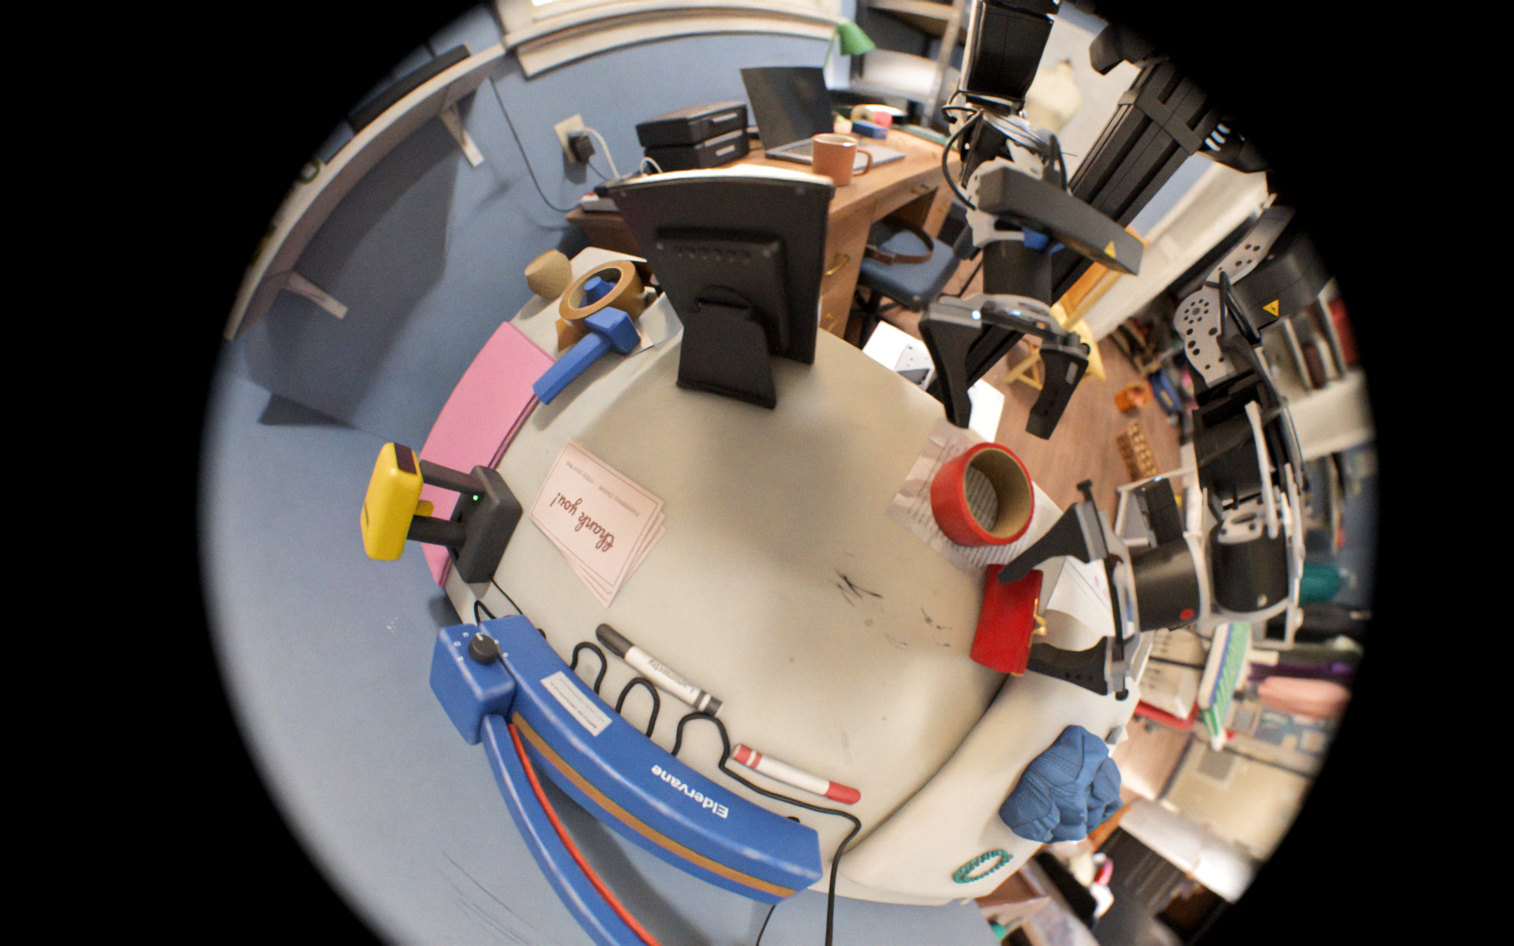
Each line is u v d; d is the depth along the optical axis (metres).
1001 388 1.099
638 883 0.121
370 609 0.109
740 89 0.299
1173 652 0.455
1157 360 0.999
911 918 0.145
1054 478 1.032
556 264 0.261
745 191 0.099
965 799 0.161
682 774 0.190
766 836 0.161
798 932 0.116
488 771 0.126
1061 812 0.097
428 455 0.254
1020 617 0.186
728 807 0.178
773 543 0.250
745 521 0.253
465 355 0.386
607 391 0.275
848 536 0.251
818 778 0.206
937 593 0.243
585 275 0.249
